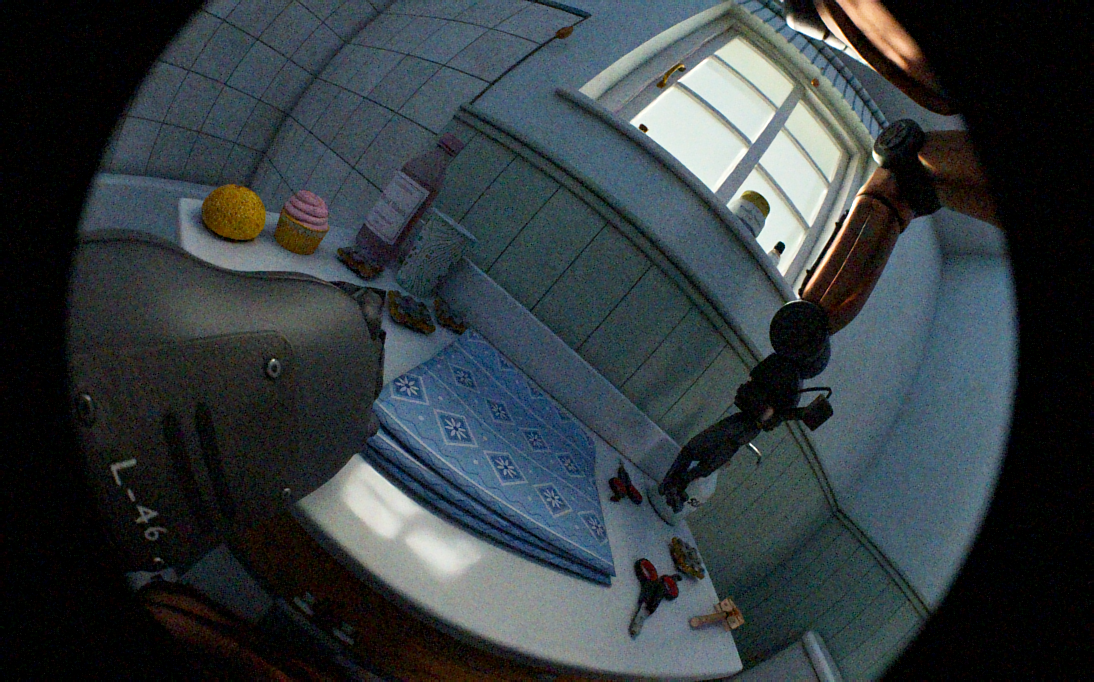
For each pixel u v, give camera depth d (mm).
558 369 408
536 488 189
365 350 54
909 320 303
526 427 266
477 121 376
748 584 488
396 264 383
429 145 398
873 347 351
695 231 389
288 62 255
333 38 301
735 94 407
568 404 416
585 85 363
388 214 308
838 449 404
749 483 433
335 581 120
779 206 482
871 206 115
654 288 400
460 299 408
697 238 390
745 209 364
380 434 132
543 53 351
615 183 392
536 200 398
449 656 126
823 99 303
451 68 367
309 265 200
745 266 385
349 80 383
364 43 353
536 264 415
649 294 403
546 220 402
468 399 227
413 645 128
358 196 431
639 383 426
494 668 123
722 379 409
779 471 421
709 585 213
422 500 126
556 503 187
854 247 141
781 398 193
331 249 256
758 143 417
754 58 352
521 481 184
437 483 135
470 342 291
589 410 413
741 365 401
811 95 328
